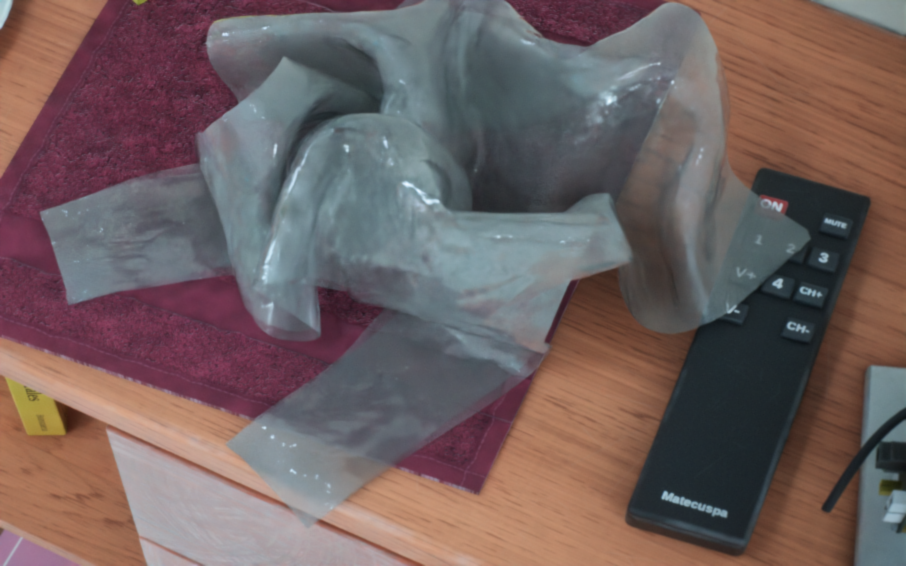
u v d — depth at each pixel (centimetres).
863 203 105.0
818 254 103.5
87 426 146.7
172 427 102.9
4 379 148.3
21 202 107.8
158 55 111.5
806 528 99.8
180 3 112.9
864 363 103.5
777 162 108.5
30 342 104.4
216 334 104.4
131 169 108.6
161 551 120.6
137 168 108.6
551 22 112.0
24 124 110.3
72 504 144.2
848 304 104.9
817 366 103.5
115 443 107.7
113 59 111.5
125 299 105.4
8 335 104.6
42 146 109.3
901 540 98.4
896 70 110.8
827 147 108.9
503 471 101.5
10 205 107.8
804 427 102.1
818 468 101.2
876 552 98.2
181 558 120.0
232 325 104.6
